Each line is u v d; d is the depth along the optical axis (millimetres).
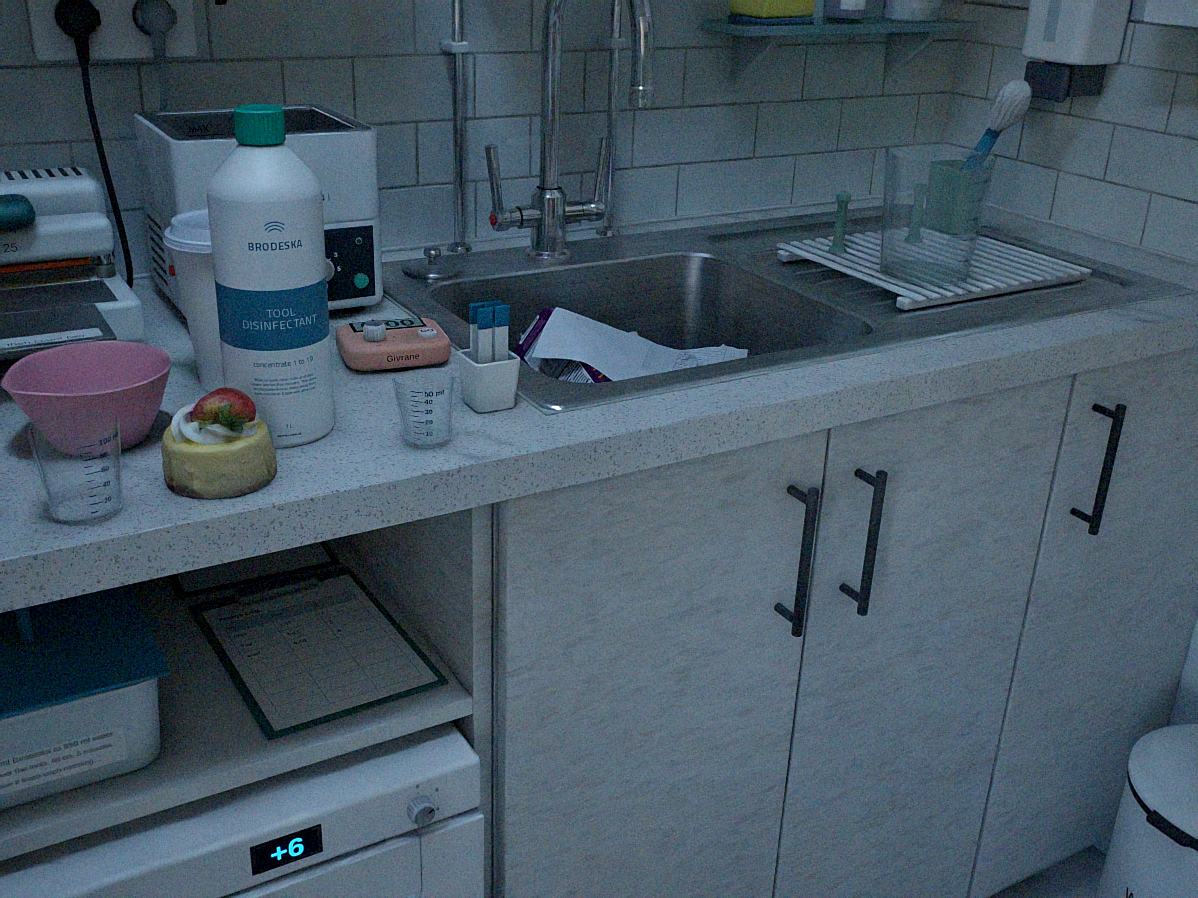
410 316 1244
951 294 1338
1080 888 1784
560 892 1187
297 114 1284
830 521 1190
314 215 891
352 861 1010
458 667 1085
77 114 1242
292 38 1323
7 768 899
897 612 1298
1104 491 1349
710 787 1245
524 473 954
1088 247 1607
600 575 1063
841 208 1459
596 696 1114
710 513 1103
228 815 971
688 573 1117
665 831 1234
